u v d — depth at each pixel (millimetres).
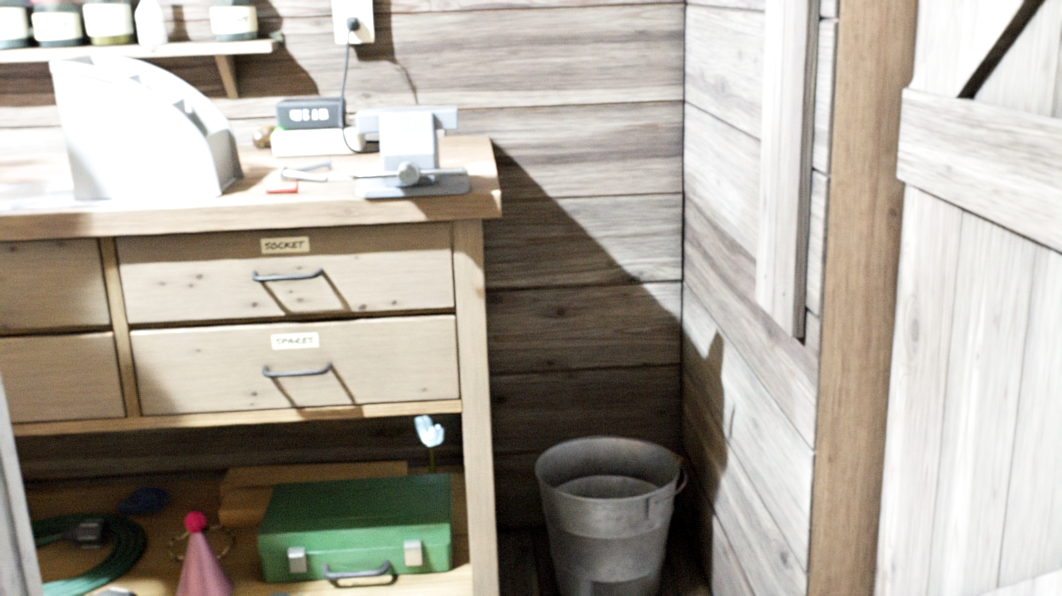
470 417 1682
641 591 2057
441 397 1667
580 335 2260
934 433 1267
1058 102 968
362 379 1649
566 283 2224
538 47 2076
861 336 1380
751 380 1720
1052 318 996
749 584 1808
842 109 1290
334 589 1849
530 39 2071
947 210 1203
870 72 1278
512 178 2152
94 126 1548
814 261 1373
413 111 1483
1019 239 1048
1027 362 1045
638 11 2068
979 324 1140
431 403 1671
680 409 2369
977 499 1165
